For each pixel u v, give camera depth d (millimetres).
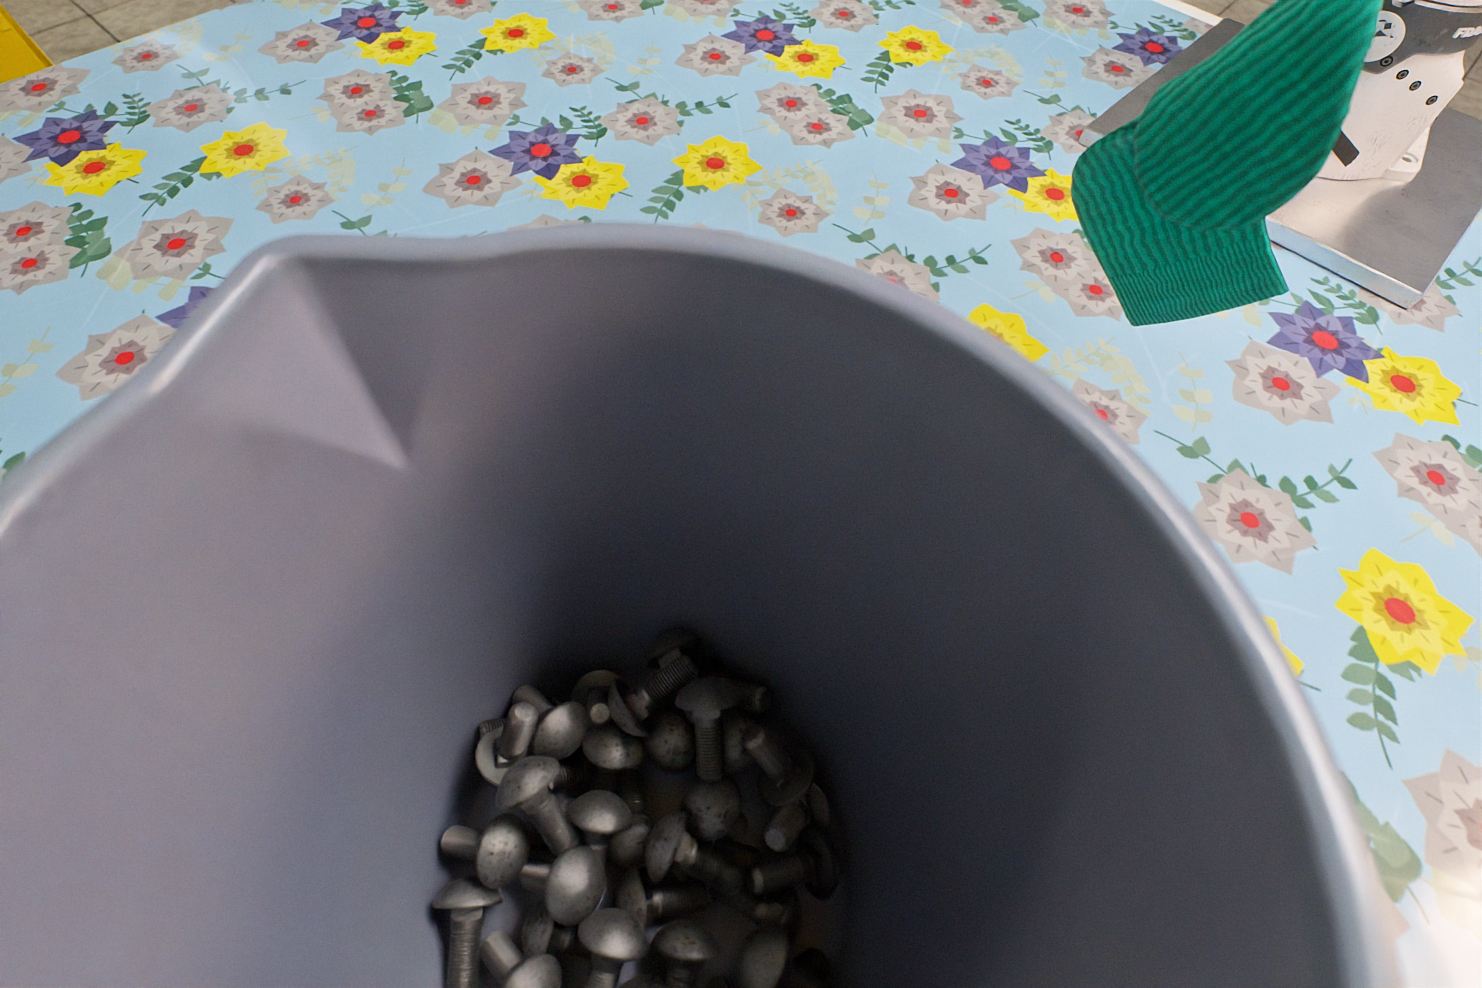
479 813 387
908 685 309
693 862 339
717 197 668
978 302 606
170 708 223
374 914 317
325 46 783
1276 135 300
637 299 244
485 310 239
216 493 219
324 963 279
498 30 809
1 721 176
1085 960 200
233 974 235
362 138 700
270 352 223
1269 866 153
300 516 247
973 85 778
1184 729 178
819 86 769
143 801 214
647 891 352
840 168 696
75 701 194
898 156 709
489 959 340
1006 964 236
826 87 768
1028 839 240
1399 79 617
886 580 293
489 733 371
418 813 355
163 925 215
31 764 182
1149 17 866
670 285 240
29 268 596
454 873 371
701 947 334
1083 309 606
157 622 214
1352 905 138
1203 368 575
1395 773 416
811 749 400
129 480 196
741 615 378
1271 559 487
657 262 235
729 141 714
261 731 259
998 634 248
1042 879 229
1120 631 197
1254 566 484
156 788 219
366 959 303
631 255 233
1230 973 154
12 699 178
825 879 356
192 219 633
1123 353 581
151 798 217
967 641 265
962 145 721
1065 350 581
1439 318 612
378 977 305
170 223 629
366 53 778
